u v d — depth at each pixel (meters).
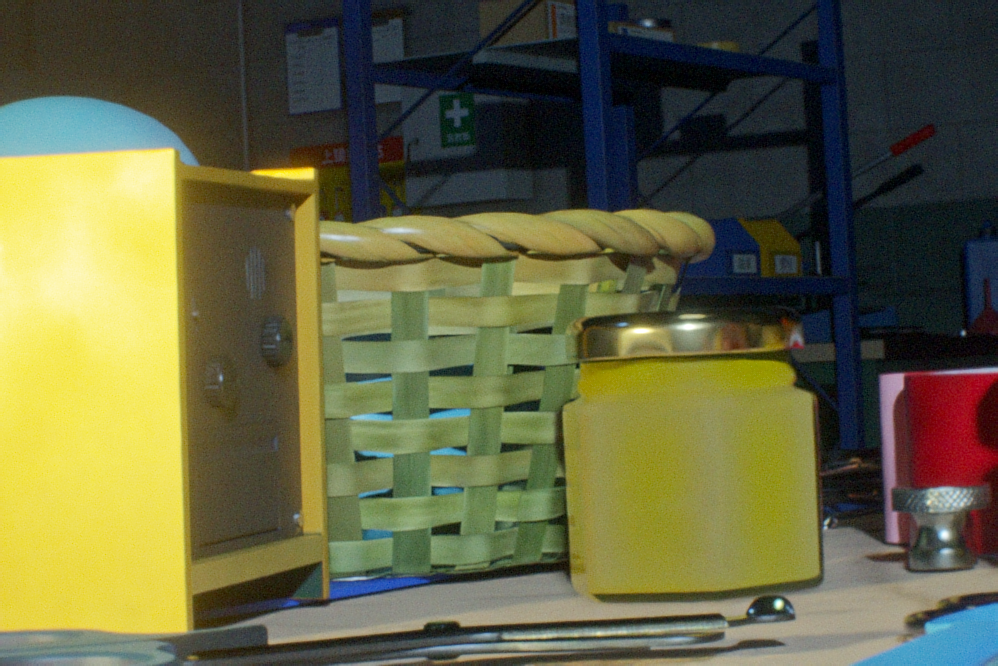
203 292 0.602
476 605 0.652
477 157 7.553
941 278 6.944
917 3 6.963
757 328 0.620
